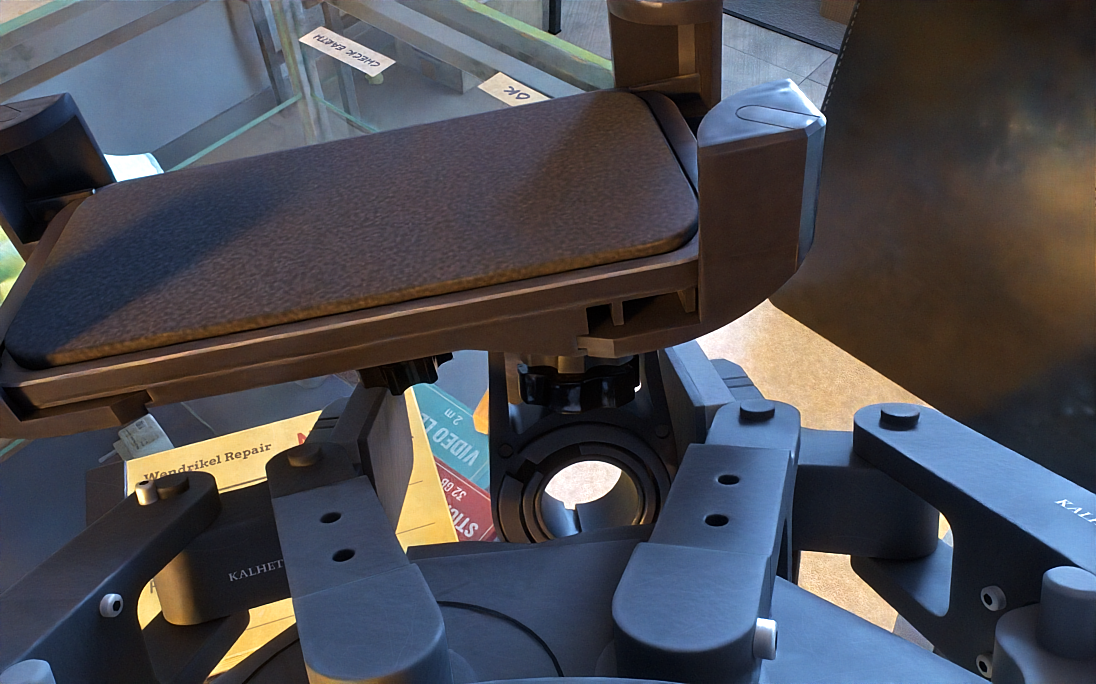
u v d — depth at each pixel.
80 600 0.094
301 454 0.122
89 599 0.095
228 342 0.116
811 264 0.402
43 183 0.158
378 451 0.139
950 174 0.323
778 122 0.103
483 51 0.613
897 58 0.312
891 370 0.403
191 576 0.118
